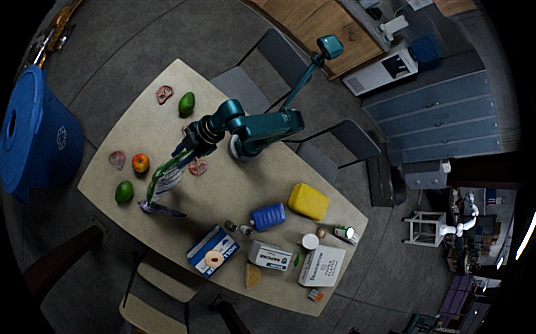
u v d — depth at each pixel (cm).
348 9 132.3
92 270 102.4
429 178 251.3
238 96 125.3
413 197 310.2
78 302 83.8
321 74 224.1
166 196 77.6
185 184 81.8
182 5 151.4
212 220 85.7
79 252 67.2
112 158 67.4
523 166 108.6
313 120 211.1
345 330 219.0
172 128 80.6
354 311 227.1
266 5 170.2
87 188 60.5
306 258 105.5
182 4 151.3
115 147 68.3
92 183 62.0
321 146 213.1
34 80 32.3
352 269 225.3
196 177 84.2
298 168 107.9
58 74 90.2
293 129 49.3
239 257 89.5
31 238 64.7
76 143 95.4
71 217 99.9
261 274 93.6
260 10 185.5
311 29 175.7
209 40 164.8
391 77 190.5
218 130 43.5
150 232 72.7
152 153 76.1
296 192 99.9
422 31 143.7
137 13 128.8
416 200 316.7
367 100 247.7
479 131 146.2
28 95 31.0
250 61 183.0
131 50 129.9
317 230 110.8
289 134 55.5
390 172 215.5
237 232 90.3
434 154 228.8
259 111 131.7
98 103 117.3
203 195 84.9
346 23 149.8
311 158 147.9
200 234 82.7
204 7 162.7
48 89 49.2
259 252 83.7
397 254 279.0
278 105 193.0
